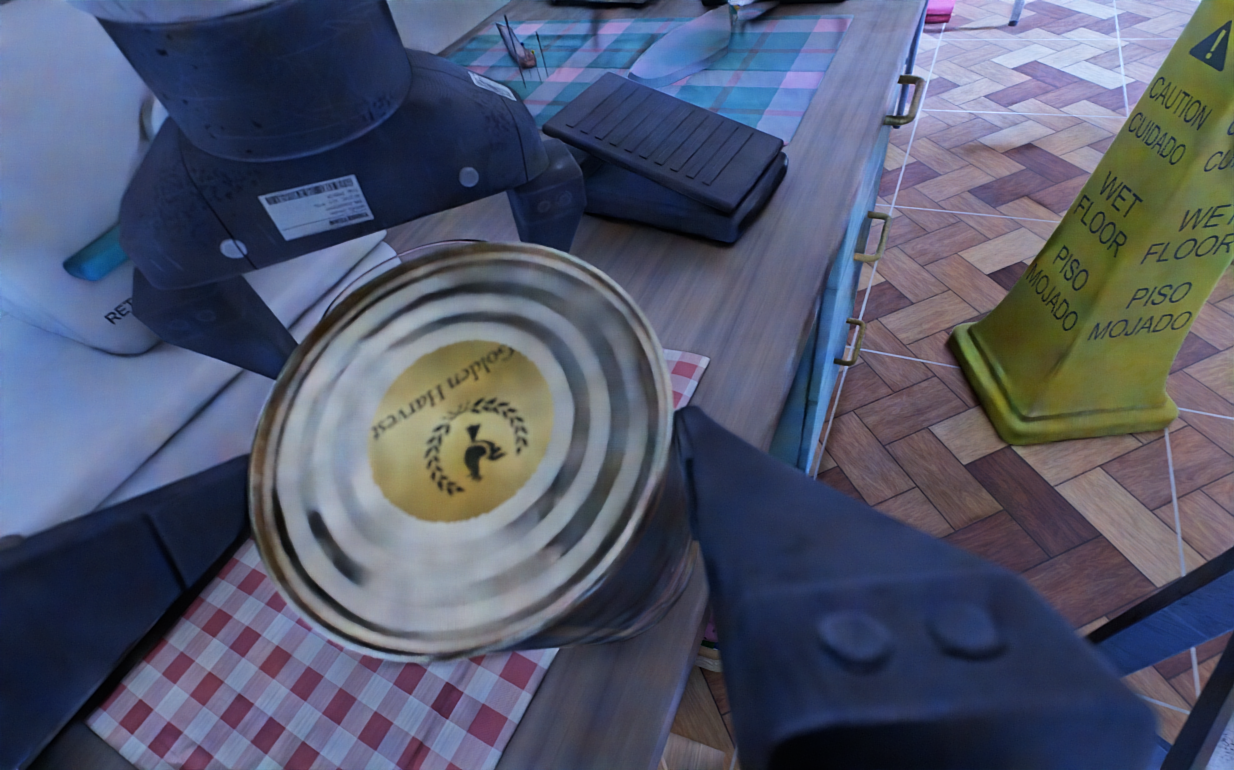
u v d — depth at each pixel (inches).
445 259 4.60
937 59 82.39
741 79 21.07
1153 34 77.40
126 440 8.98
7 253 8.30
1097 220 34.13
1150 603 21.17
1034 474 40.65
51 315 9.35
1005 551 37.61
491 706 8.59
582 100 15.99
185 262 5.81
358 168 5.79
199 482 3.67
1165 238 31.19
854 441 44.60
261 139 4.92
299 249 6.19
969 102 73.63
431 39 30.12
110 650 2.97
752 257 14.56
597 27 26.94
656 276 14.67
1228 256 32.18
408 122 5.66
